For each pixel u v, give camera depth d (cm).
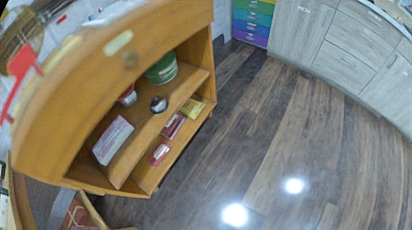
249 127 99.1
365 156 86.4
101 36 18.4
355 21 61.5
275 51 125.1
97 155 43.1
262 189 79.4
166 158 73.9
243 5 110.3
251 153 90.3
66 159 18.5
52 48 23.3
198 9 35.5
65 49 16.7
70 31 27.4
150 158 72.4
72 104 17.5
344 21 67.3
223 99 110.3
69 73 14.7
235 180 82.1
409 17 38.7
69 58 16.3
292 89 117.1
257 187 80.0
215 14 106.6
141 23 23.6
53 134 14.6
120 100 56.0
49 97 12.2
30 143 9.4
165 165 72.0
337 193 75.0
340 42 81.8
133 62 24.9
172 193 77.2
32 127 9.6
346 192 74.5
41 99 11.2
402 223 48.9
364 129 98.8
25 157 8.1
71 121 18.2
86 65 17.4
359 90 99.3
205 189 79.3
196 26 39.5
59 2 14.9
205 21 41.5
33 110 10.1
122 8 23.9
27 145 8.7
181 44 62.1
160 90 63.0
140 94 62.2
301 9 80.2
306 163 86.5
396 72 61.5
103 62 20.6
